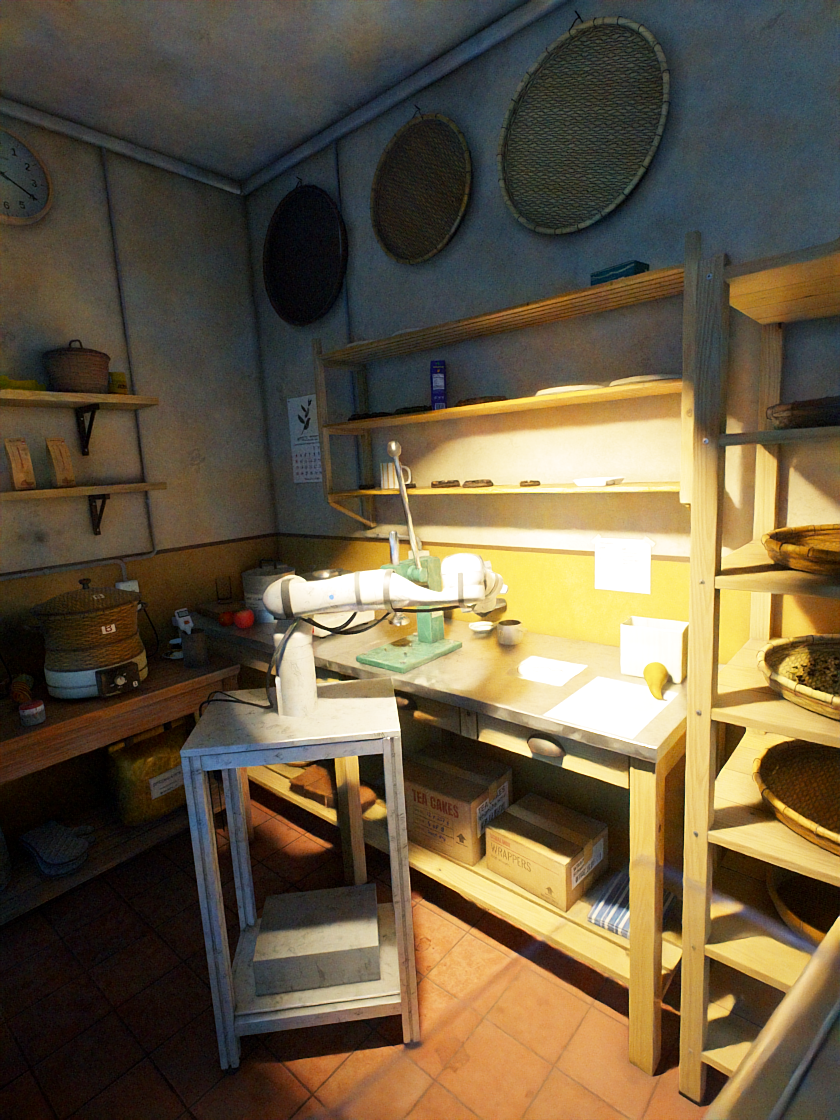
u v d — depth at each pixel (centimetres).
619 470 175.2
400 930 139.4
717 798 129.2
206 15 167.2
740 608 159.4
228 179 258.8
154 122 216.2
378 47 183.9
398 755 132.3
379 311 226.5
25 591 213.6
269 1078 140.1
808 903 131.6
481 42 179.0
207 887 133.5
